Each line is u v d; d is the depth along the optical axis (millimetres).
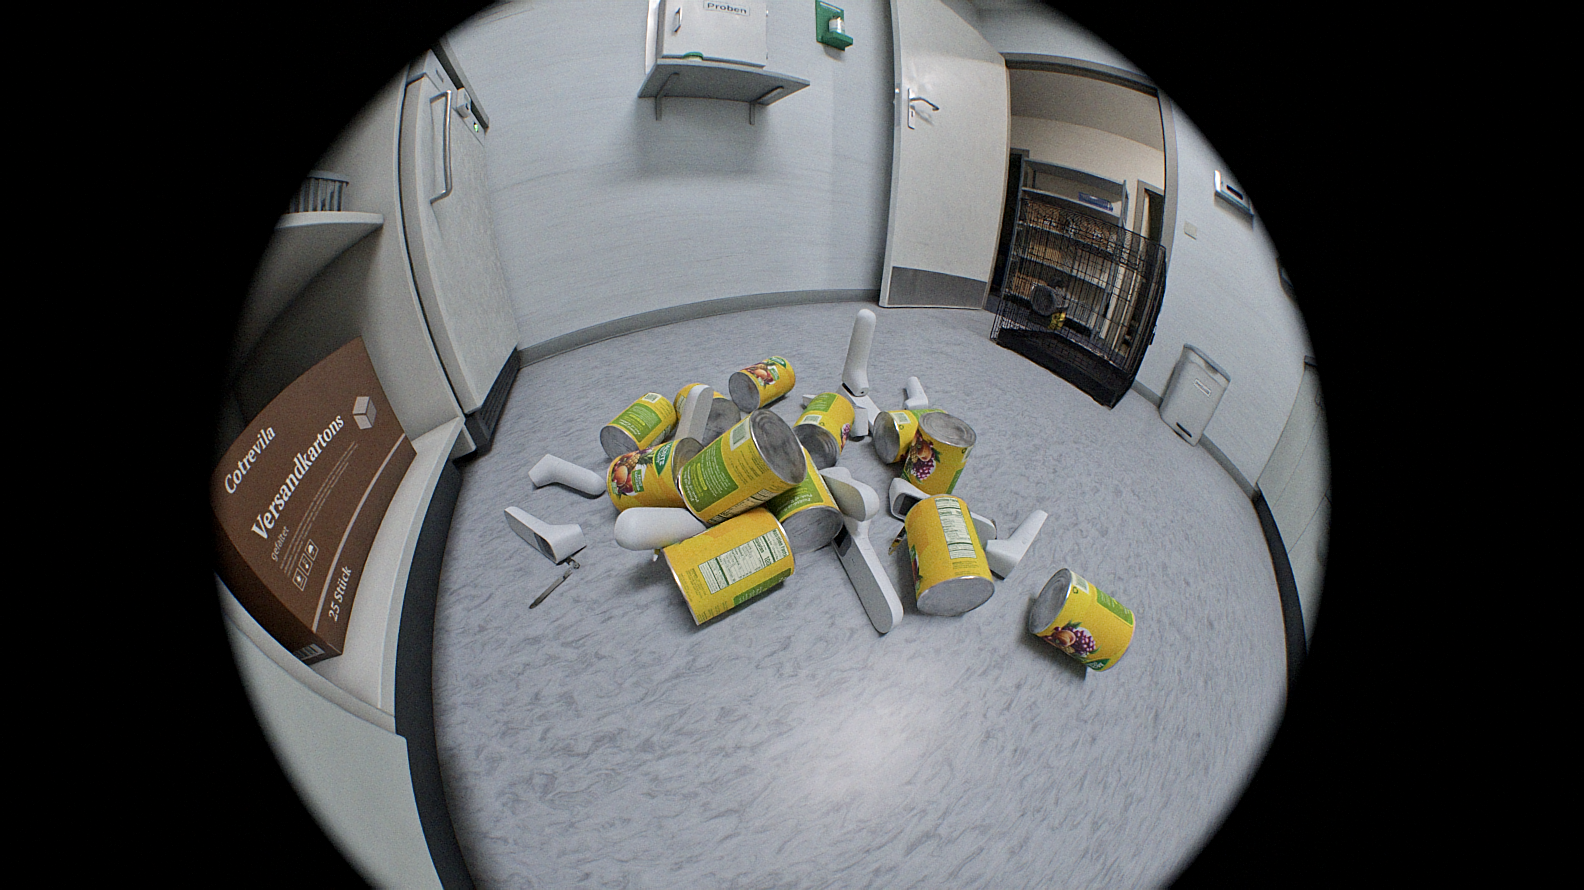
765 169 822
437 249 242
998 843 117
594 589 308
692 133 630
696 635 279
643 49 308
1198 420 573
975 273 1456
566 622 278
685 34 278
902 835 145
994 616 279
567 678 236
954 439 335
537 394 680
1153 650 197
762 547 271
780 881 124
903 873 119
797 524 307
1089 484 433
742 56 404
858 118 752
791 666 259
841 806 169
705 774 189
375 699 86
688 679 248
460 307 354
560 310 833
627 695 233
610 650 262
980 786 162
